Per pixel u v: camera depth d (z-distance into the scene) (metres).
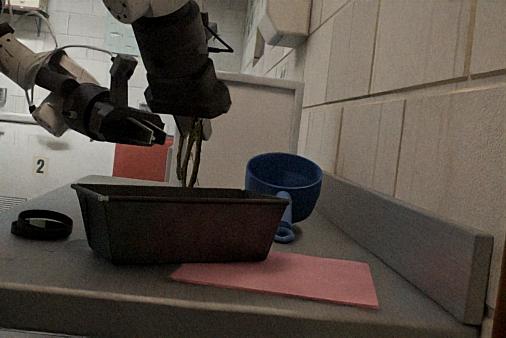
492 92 0.598
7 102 6.052
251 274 0.660
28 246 0.682
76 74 1.166
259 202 0.692
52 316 0.538
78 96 1.097
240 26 6.174
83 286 0.552
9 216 0.850
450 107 0.701
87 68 6.089
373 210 0.901
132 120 1.031
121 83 1.084
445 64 0.729
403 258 0.749
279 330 0.552
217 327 0.548
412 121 0.828
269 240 0.717
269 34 1.965
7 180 5.340
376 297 0.620
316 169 1.093
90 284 0.561
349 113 1.212
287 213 0.934
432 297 0.645
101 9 6.069
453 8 0.721
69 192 1.174
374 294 0.632
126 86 1.091
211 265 0.681
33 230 0.725
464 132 0.655
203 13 0.929
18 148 5.332
